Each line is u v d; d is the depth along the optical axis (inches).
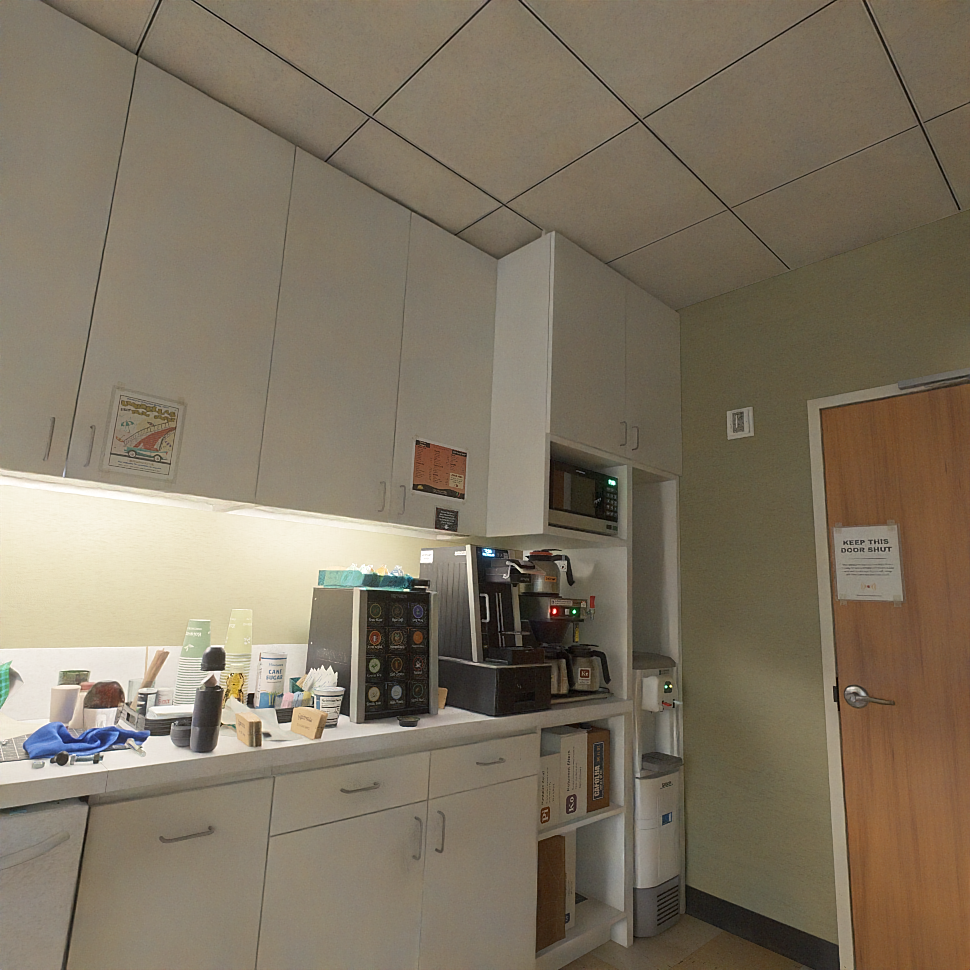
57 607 68.17
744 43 65.14
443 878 70.23
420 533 103.49
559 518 93.66
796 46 65.22
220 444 70.48
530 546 110.74
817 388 101.63
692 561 112.92
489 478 99.31
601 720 100.54
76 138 63.71
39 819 44.97
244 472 72.05
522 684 81.02
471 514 96.03
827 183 85.66
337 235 84.53
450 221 98.17
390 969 64.42
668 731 106.88
